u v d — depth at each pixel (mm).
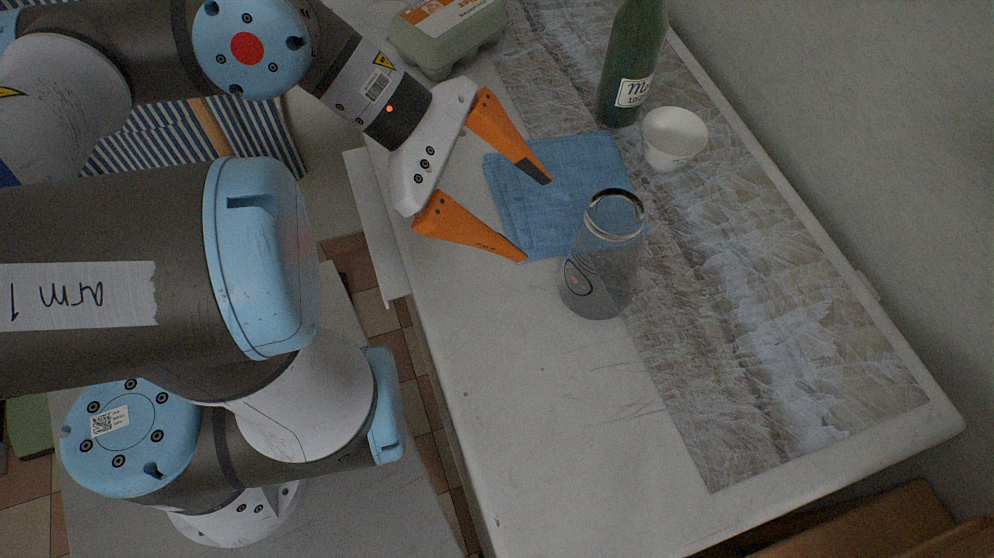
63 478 534
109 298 169
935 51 605
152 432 360
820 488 545
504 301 632
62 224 169
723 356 606
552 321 622
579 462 548
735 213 701
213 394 225
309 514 528
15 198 176
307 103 1165
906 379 600
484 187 710
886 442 568
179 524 483
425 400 1437
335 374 323
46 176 245
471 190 707
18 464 1320
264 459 379
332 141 1276
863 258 781
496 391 580
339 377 333
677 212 699
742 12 868
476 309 626
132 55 317
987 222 604
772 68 843
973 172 604
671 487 539
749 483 543
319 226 1514
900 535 738
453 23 755
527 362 597
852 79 716
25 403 1316
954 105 603
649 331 617
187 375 202
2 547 1231
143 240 170
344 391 344
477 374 588
